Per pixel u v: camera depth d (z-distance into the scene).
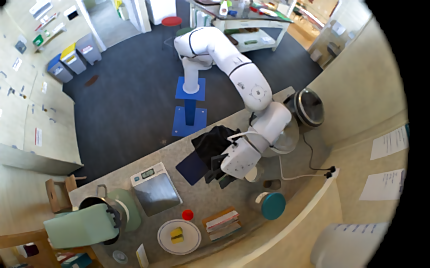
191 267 0.410
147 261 0.493
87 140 1.655
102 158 1.577
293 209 0.441
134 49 2.179
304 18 3.576
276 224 0.429
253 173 0.563
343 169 0.342
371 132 0.247
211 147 0.678
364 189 0.143
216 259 0.409
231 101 1.776
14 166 0.592
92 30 1.668
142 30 2.285
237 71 0.279
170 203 0.562
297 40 2.464
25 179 0.710
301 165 0.633
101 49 2.195
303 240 0.124
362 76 0.237
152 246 0.534
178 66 1.982
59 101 1.371
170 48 2.135
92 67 2.110
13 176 0.547
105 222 0.314
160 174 0.602
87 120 1.750
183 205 0.604
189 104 1.178
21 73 0.608
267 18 1.197
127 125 1.703
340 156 0.441
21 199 0.545
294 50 2.258
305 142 0.668
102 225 0.304
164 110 1.752
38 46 1.033
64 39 1.433
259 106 0.271
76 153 1.458
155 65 2.006
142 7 1.762
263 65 2.009
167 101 1.791
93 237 0.270
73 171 1.517
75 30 1.440
